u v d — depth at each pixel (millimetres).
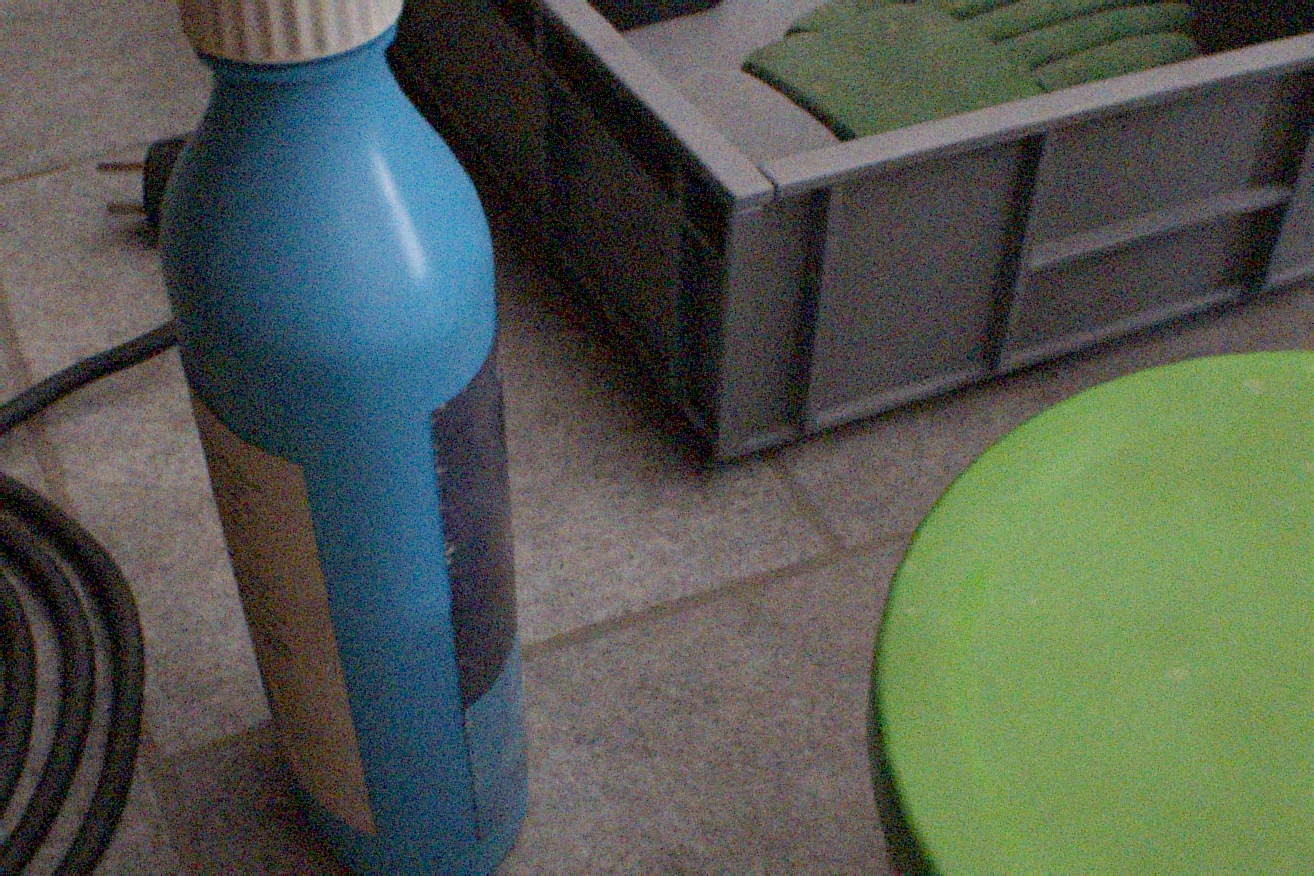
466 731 398
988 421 573
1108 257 557
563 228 603
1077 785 292
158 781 475
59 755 468
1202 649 312
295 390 311
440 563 352
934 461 560
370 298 303
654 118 485
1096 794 291
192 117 694
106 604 509
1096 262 556
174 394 580
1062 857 282
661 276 545
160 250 329
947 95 603
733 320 492
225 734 486
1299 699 304
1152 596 321
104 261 630
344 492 329
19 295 617
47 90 710
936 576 321
